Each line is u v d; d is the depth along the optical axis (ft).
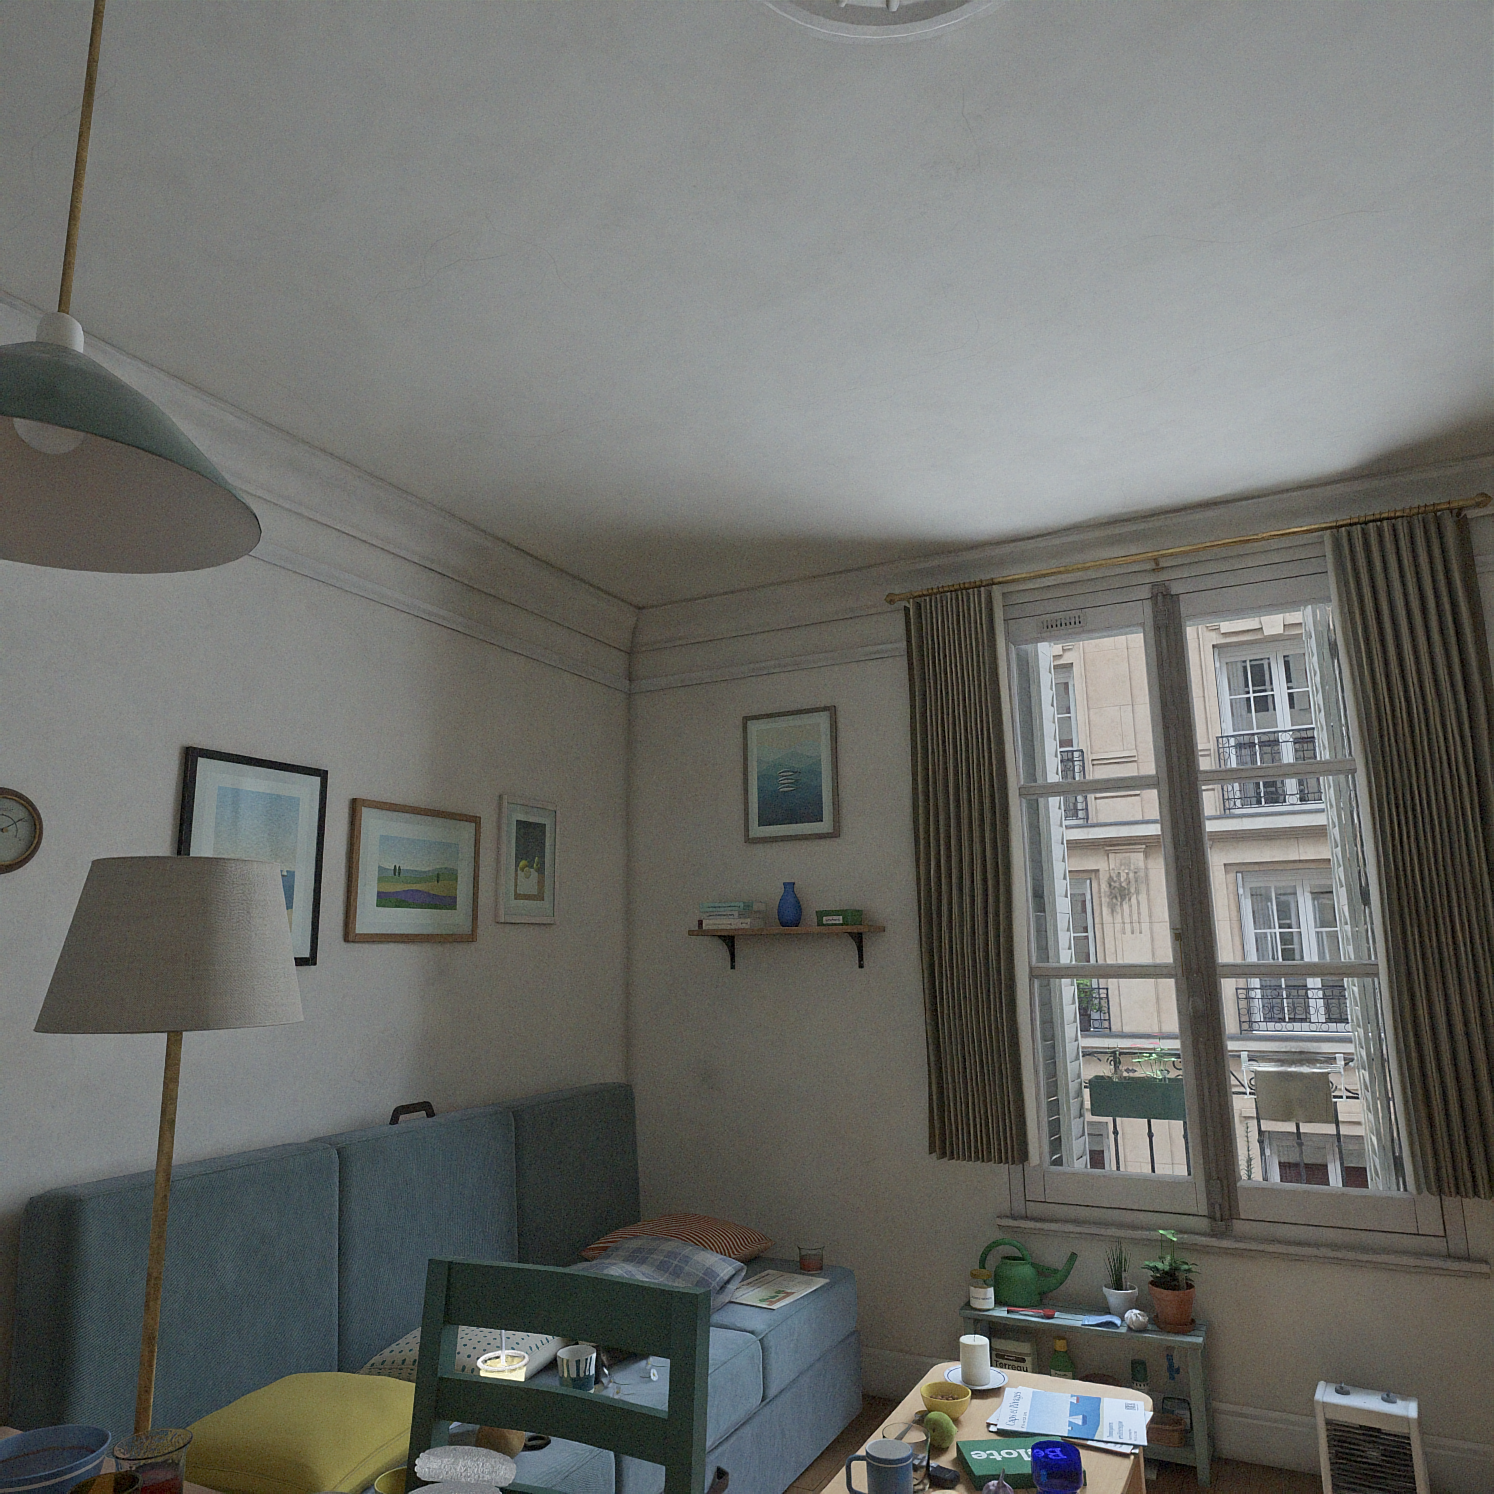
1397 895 9.221
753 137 5.713
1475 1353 8.889
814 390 8.302
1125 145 5.812
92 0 4.837
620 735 13.562
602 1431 4.261
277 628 9.073
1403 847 9.284
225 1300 7.215
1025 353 7.831
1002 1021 10.536
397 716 10.194
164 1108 5.276
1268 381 8.275
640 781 13.534
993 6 4.921
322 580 9.522
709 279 6.912
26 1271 6.532
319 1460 5.861
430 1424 4.522
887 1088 11.472
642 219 6.337
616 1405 4.253
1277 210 6.346
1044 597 11.582
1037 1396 7.541
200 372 7.910
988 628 11.349
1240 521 10.620
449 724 10.815
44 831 7.220
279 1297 7.572
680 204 6.215
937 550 11.675
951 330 7.525
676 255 6.669
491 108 5.489
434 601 10.805
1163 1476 9.204
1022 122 5.638
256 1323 7.384
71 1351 6.340
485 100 5.437
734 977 12.498
